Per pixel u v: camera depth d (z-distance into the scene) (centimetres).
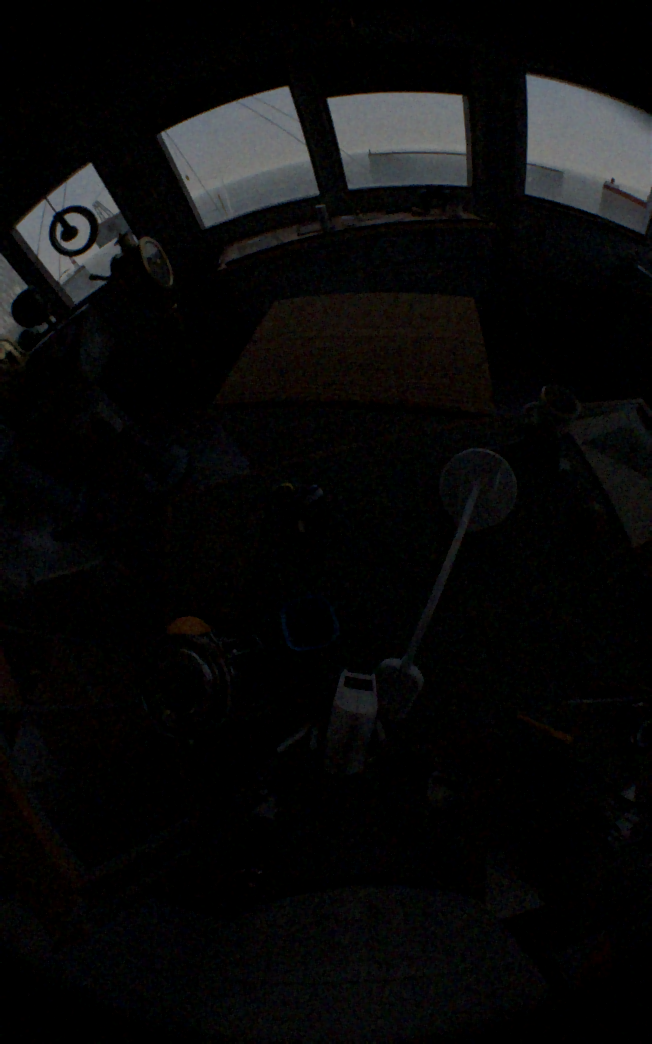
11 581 194.7
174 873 86.0
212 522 55.9
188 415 203.7
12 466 134.5
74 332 88.1
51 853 22.9
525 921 42.8
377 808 9.2
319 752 19.0
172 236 124.9
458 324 76.1
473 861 45.5
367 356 76.6
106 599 159.4
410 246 109.9
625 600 34.4
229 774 34.9
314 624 45.3
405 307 83.9
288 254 112.0
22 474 143.4
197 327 195.8
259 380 81.8
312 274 122.9
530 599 39.4
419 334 76.9
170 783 110.4
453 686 37.7
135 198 90.4
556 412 40.5
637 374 104.9
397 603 44.1
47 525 204.5
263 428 86.5
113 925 40.4
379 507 50.6
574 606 37.0
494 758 31.1
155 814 103.4
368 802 9.7
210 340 209.7
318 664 43.1
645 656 29.8
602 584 36.7
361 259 116.9
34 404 92.8
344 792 13.2
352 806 9.4
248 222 126.2
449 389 66.7
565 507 43.0
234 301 181.9
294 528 45.6
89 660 118.0
